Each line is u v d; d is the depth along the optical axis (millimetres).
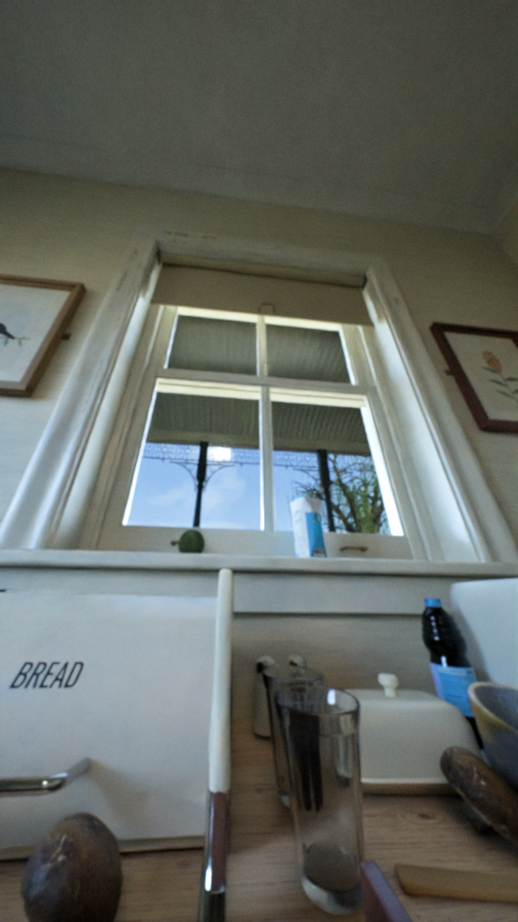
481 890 159
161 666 252
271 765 285
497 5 936
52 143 1224
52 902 122
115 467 690
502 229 1407
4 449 587
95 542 600
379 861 181
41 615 295
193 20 967
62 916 121
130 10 952
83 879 129
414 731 268
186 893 159
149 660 256
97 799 190
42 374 690
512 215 1359
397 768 254
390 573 517
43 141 1219
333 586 509
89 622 290
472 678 352
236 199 1337
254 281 1092
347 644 478
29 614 296
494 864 180
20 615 293
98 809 188
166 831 186
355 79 1072
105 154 1253
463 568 531
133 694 232
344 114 1149
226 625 179
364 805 231
